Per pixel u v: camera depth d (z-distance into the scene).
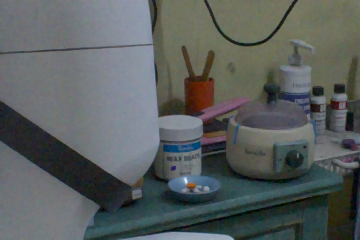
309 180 1.380
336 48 1.932
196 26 1.713
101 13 0.540
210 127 1.645
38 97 0.538
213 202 1.276
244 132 1.357
